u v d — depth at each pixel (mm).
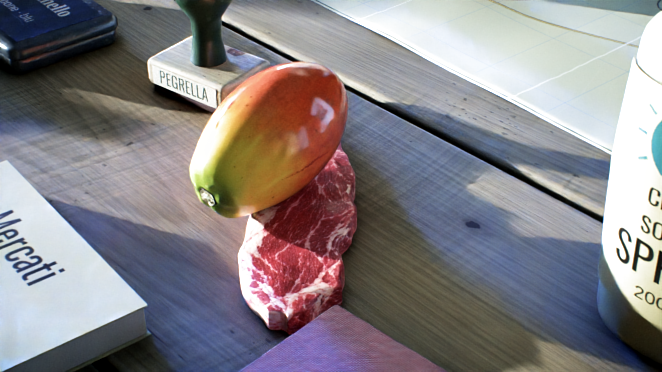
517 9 625
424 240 445
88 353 384
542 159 495
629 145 354
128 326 390
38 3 596
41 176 484
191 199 469
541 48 586
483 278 424
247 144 420
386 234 448
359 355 364
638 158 351
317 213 441
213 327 401
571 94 544
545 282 422
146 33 602
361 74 562
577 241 444
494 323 403
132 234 448
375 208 463
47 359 373
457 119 524
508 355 388
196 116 527
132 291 396
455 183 479
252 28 607
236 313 408
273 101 428
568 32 602
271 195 428
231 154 419
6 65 564
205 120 524
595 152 500
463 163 492
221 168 418
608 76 560
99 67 569
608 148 502
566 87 550
